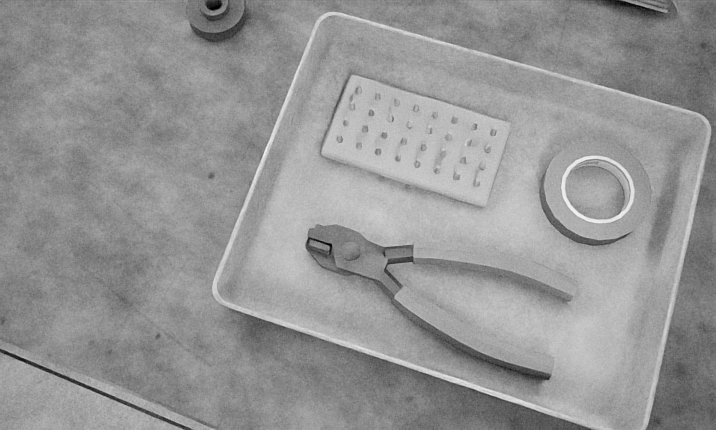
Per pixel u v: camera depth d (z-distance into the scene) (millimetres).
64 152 505
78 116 512
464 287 468
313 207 486
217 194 493
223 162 500
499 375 452
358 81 501
